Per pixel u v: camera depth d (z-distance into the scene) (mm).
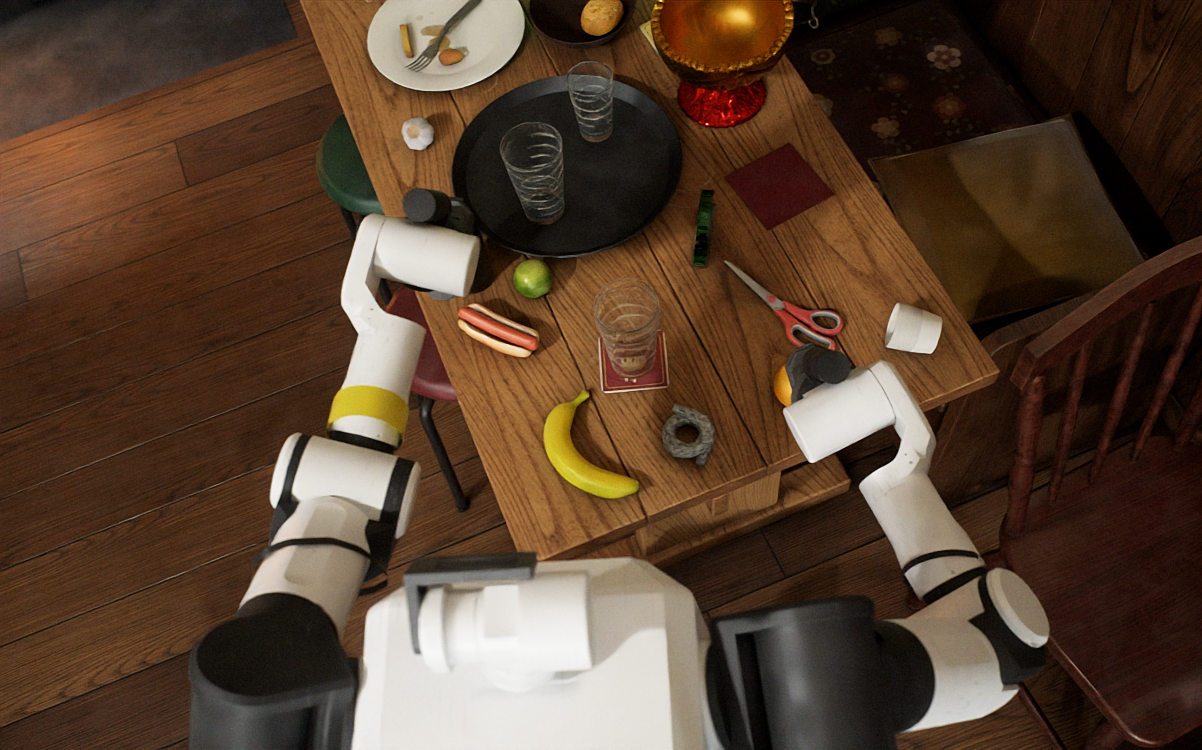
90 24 3114
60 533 2405
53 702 2234
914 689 870
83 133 2934
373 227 1174
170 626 2284
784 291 1651
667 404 1584
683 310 1661
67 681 2251
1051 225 1829
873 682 828
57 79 3027
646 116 1821
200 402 2523
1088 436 2233
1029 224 1835
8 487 2468
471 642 758
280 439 2460
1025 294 1822
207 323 2620
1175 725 1593
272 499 1089
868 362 1585
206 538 2367
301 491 1079
